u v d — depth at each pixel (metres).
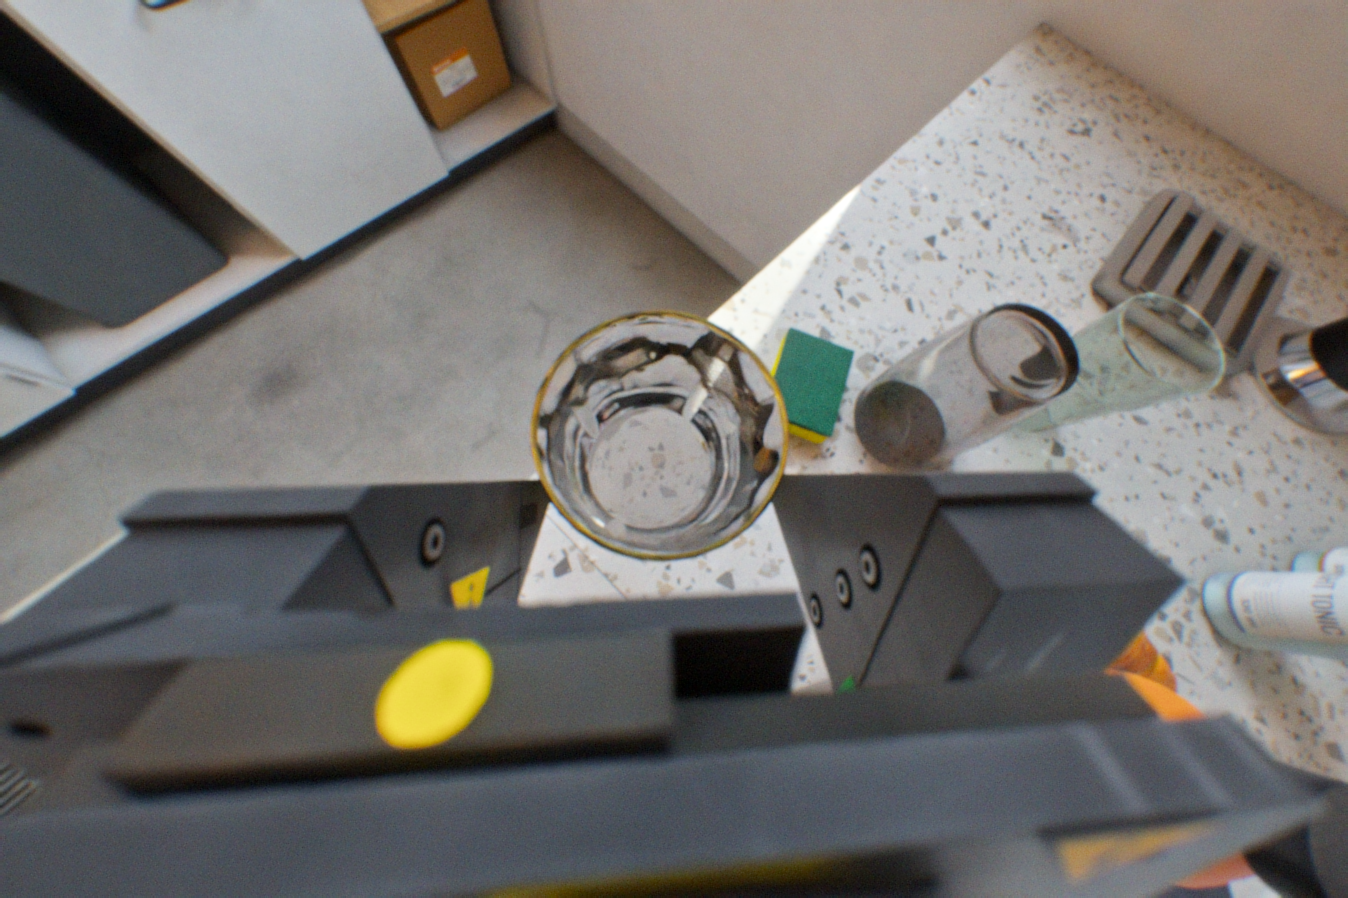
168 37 0.789
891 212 0.441
